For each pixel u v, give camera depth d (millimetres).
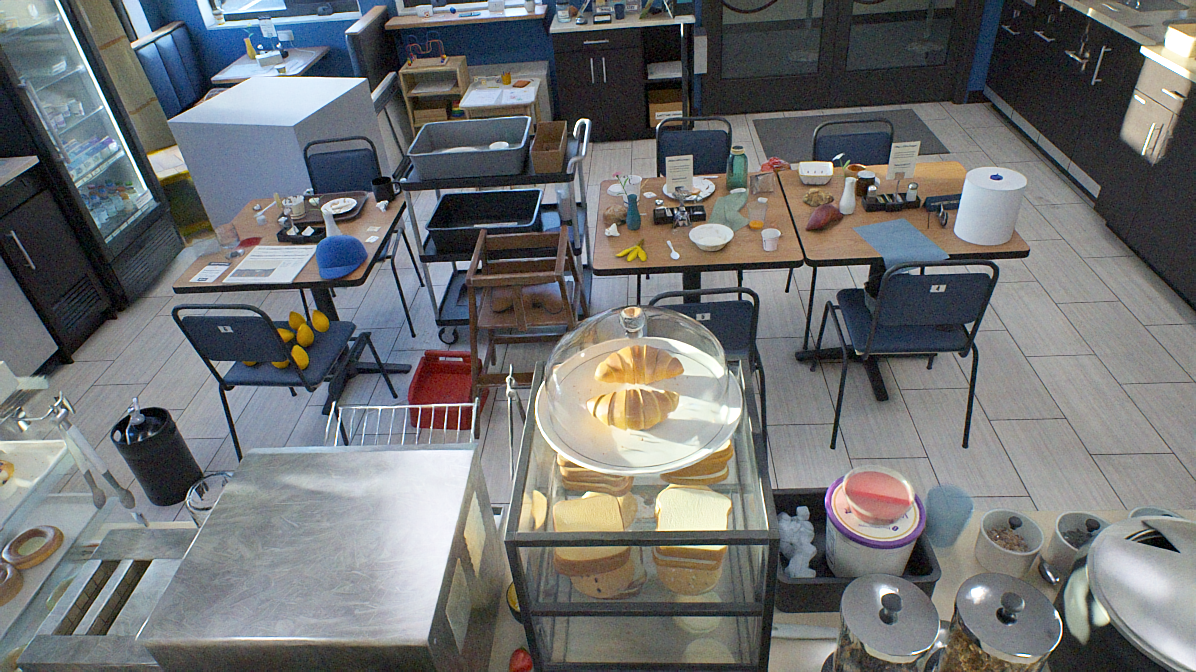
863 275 3902
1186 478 2685
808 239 2777
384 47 5385
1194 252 3297
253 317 2560
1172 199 3425
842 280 3881
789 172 3245
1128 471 2731
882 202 2898
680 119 3547
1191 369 3133
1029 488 2706
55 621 1227
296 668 1015
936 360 3313
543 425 1001
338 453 1243
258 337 2612
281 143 3747
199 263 3024
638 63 5233
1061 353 3281
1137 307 3496
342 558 1068
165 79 5318
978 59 5459
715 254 2746
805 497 1444
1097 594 1055
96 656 1169
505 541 939
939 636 1279
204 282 2895
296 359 2833
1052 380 3148
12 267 3515
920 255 2625
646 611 1010
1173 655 971
